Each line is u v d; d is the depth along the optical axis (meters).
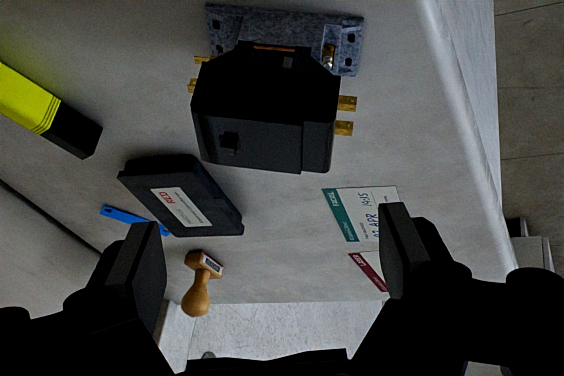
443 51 0.404
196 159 0.543
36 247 0.688
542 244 2.185
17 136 0.562
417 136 0.475
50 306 0.697
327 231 0.626
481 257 0.623
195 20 0.408
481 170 0.508
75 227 0.708
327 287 0.744
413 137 0.477
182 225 0.618
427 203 0.554
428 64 0.410
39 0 0.414
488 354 0.139
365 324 1.656
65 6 0.415
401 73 0.421
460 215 0.562
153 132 0.524
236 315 1.055
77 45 0.446
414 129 0.469
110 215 0.659
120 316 0.136
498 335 0.137
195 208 0.583
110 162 0.576
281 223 0.626
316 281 0.734
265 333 1.142
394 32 0.391
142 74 0.462
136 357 0.114
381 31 0.392
